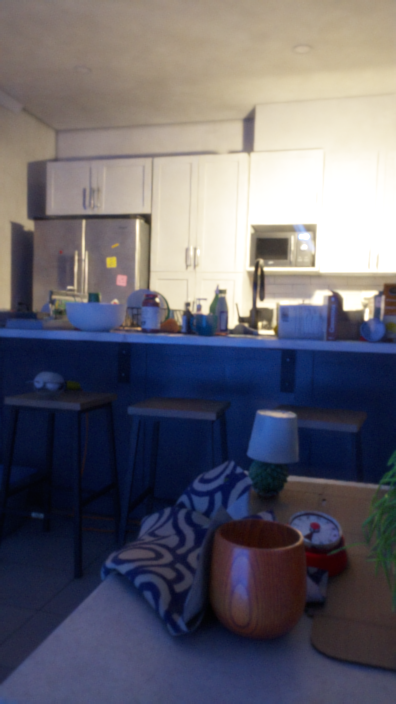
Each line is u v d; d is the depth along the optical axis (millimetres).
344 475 2605
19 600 2028
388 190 4503
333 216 4622
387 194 4507
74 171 4912
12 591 2092
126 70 4186
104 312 2400
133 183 4776
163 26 3551
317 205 4472
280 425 762
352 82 4279
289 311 2316
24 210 5122
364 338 2283
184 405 2235
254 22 3473
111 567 554
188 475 2803
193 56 3933
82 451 2949
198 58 3960
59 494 2986
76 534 2216
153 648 428
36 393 2453
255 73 4168
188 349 2763
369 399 2560
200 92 4538
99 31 3640
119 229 4578
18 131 4987
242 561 426
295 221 4557
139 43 3776
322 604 497
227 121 5135
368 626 464
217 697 376
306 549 552
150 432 2845
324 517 589
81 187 4901
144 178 4739
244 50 3826
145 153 5353
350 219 4588
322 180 4514
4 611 1952
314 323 2263
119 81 4382
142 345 2825
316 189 4503
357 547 627
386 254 4529
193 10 3361
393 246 4513
